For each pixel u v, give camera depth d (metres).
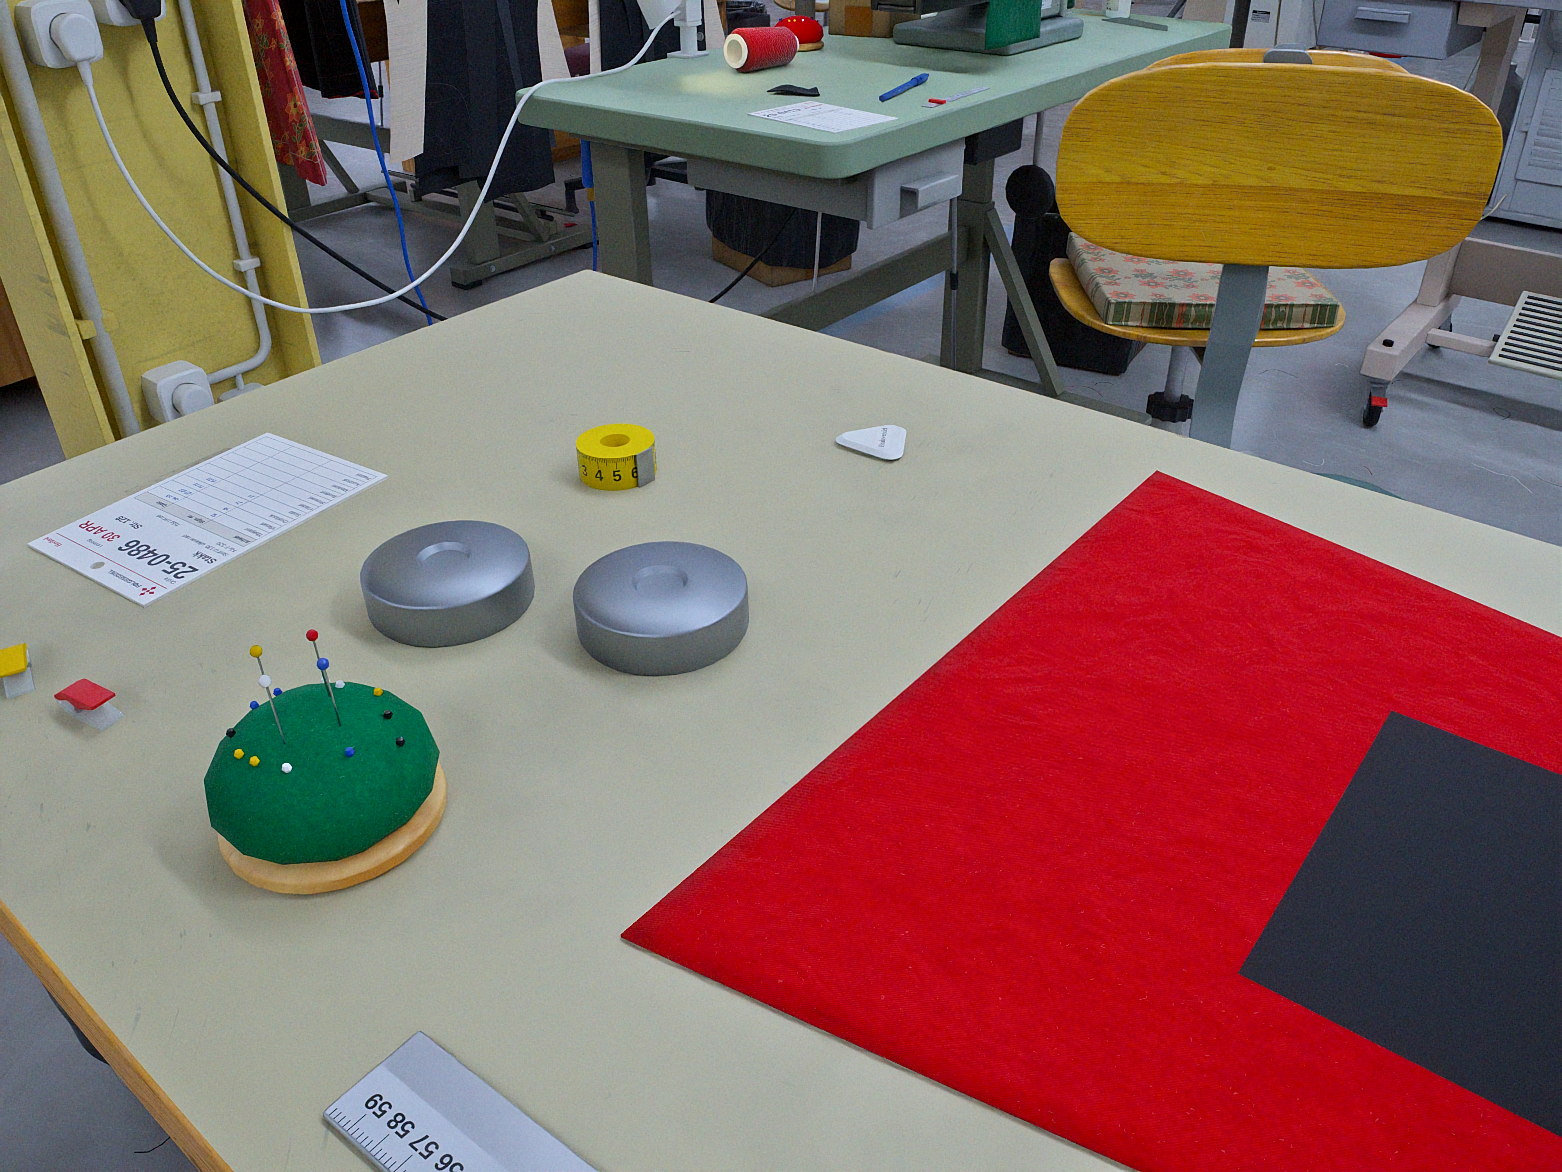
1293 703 0.466
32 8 1.156
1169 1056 0.334
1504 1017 0.340
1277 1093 0.323
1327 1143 0.310
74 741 0.460
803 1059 0.339
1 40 1.159
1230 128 0.971
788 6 4.713
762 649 0.506
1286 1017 0.344
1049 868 0.396
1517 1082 0.322
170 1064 0.338
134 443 0.685
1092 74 1.667
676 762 0.446
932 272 2.353
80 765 0.448
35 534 0.598
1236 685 0.476
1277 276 1.672
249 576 0.560
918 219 3.733
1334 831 0.406
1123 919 0.377
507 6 2.370
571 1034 0.347
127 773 0.444
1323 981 0.353
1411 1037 0.336
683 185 4.119
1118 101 0.966
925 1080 0.332
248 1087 0.332
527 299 0.876
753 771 0.442
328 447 0.675
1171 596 0.530
